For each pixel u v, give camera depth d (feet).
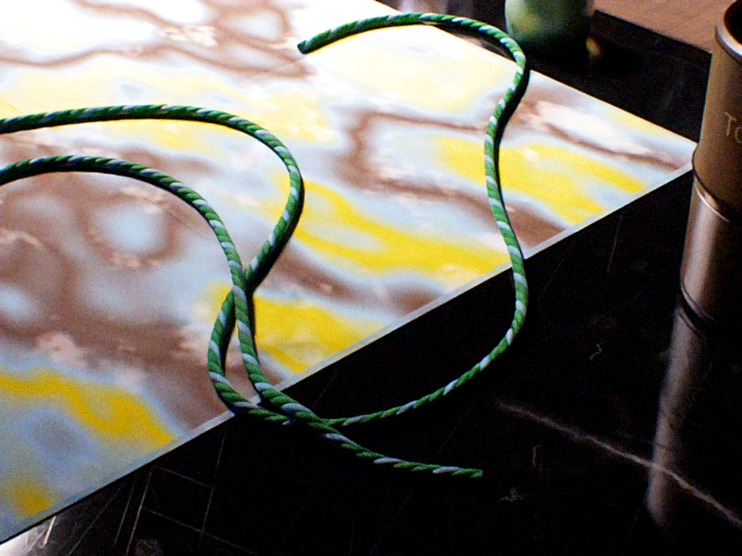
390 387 1.596
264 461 1.489
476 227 1.884
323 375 1.615
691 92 2.235
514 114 2.164
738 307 1.634
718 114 1.566
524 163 2.033
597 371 1.620
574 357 1.643
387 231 1.875
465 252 1.831
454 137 2.100
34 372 1.616
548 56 2.350
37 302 1.736
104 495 1.444
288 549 1.379
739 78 1.510
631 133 2.111
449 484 1.459
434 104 2.193
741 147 1.539
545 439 1.519
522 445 1.511
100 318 1.707
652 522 1.410
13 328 1.689
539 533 1.397
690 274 1.703
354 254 1.828
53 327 1.691
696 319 1.707
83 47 2.379
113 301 1.737
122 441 1.513
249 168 2.021
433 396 1.556
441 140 2.092
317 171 2.014
